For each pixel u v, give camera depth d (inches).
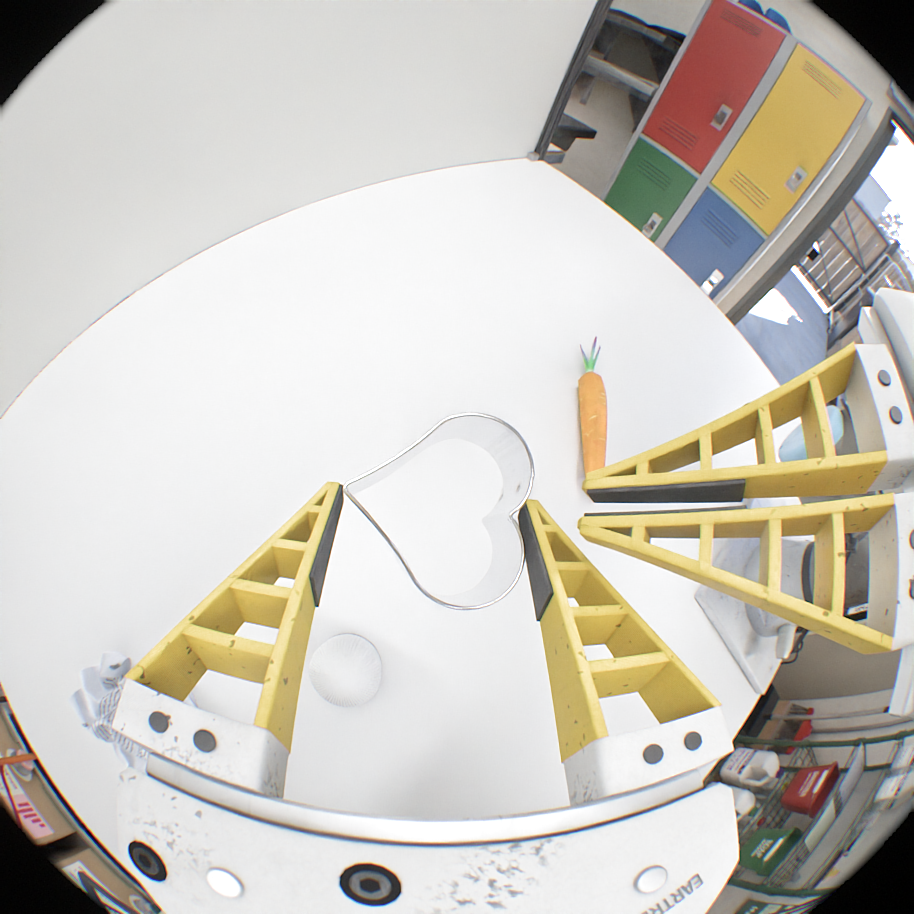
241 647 2.37
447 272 18.22
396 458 4.15
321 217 18.45
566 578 3.78
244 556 11.66
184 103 7.82
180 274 15.34
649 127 34.59
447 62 13.95
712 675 13.05
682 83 25.33
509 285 18.71
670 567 2.86
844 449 8.63
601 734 2.13
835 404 87.92
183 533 11.37
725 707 12.49
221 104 9.33
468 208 20.98
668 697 2.70
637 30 21.11
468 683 11.60
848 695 30.12
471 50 13.58
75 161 5.49
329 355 15.14
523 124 22.23
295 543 3.49
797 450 10.17
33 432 10.43
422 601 12.40
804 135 17.47
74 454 10.95
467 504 13.98
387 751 10.14
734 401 19.61
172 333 14.06
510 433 4.63
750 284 47.11
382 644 11.60
